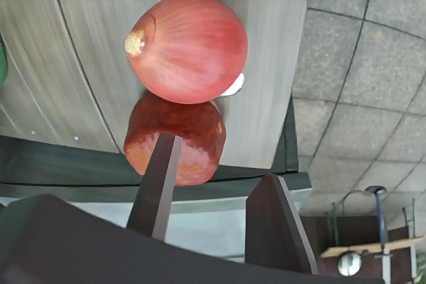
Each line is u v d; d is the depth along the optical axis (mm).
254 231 95
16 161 399
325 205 2161
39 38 206
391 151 1450
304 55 1071
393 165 1562
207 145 211
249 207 109
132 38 122
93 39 204
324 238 2137
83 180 372
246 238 99
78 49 214
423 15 718
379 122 1277
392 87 1072
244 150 295
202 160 213
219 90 149
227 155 307
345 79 1121
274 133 265
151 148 211
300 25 169
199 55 127
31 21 190
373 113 1237
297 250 69
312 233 2187
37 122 322
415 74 965
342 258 1813
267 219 90
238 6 167
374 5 788
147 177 73
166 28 122
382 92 1114
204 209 363
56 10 181
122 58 218
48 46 214
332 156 1591
